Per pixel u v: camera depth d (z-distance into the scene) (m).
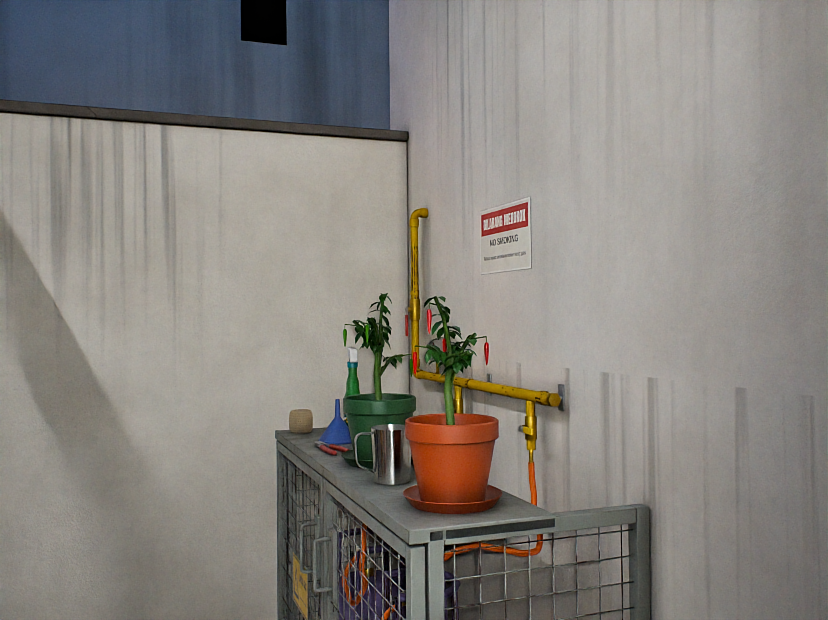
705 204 1.394
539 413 1.954
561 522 1.473
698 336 1.412
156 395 2.539
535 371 1.972
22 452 2.404
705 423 1.397
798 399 1.205
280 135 2.687
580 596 1.784
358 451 1.955
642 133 1.561
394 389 2.817
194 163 2.589
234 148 2.634
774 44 1.246
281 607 2.557
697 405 1.416
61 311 2.446
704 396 1.399
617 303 1.643
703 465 1.403
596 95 1.712
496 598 2.187
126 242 2.514
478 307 2.287
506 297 2.119
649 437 1.546
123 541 2.500
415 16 2.765
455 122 2.438
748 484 1.302
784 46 1.228
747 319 1.302
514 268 2.070
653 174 1.530
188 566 2.566
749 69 1.296
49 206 2.439
